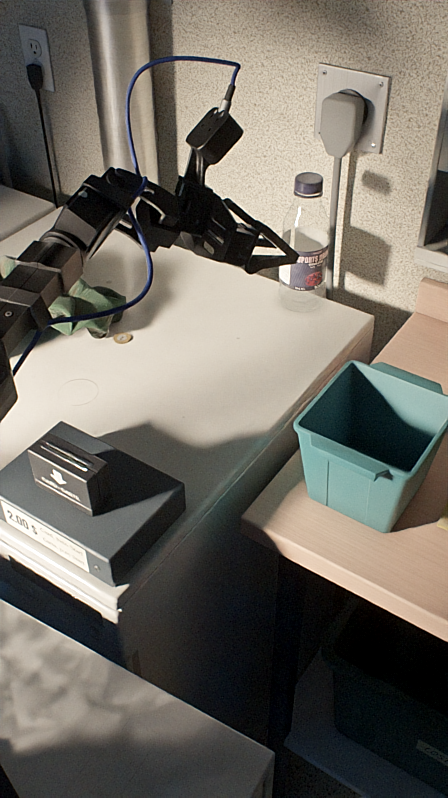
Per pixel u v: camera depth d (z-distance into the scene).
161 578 0.936
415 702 1.160
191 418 1.080
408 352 1.218
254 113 1.284
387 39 1.091
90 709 0.771
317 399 0.938
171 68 1.328
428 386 0.954
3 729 0.757
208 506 0.975
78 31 1.398
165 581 0.950
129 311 1.274
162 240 0.785
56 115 1.548
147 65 0.738
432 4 1.032
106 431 1.063
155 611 0.958
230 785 0.715
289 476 1.024
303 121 1.240
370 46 1.111
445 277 1.252
